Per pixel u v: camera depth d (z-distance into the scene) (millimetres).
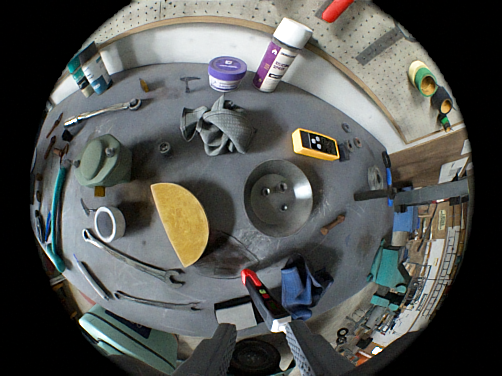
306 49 205
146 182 196
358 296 1529
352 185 343
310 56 224
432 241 1397
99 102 155
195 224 189
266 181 247
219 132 209
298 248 263
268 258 242
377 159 440
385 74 151
